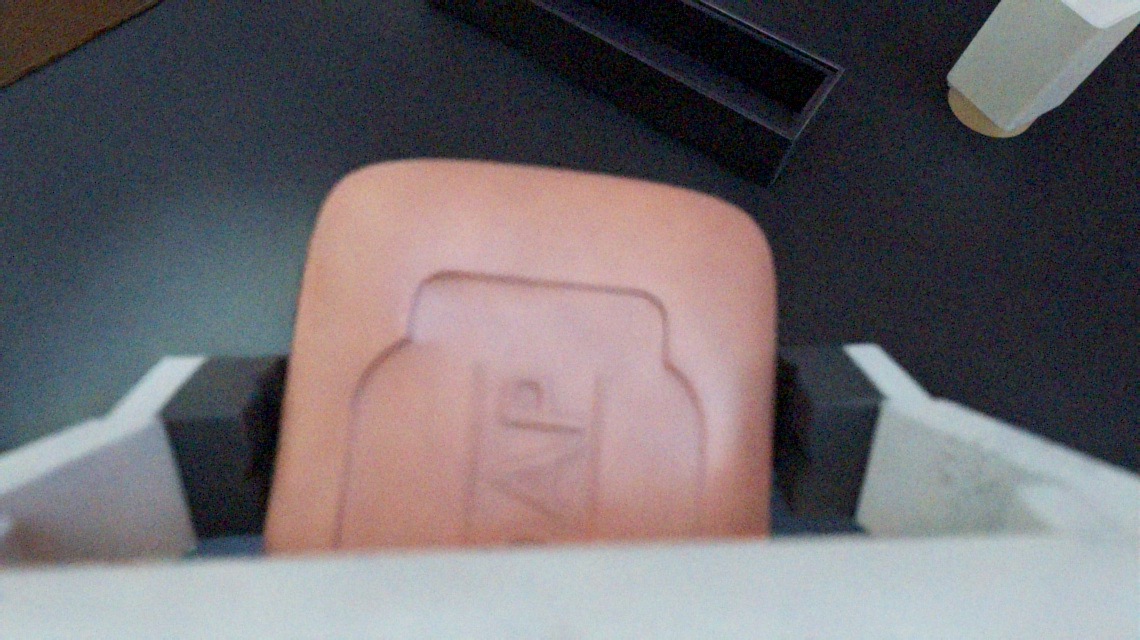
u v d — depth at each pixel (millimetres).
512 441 79
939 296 362
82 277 337
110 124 380
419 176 86
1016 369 345
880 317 354
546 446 79
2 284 333
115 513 75
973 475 75
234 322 331
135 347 322
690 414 82
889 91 428
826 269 365
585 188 87
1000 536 51
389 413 79
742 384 84
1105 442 330
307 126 388
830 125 412
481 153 387
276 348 326
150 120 383
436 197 84
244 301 336
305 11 429
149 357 320
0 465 68
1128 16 341
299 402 81
